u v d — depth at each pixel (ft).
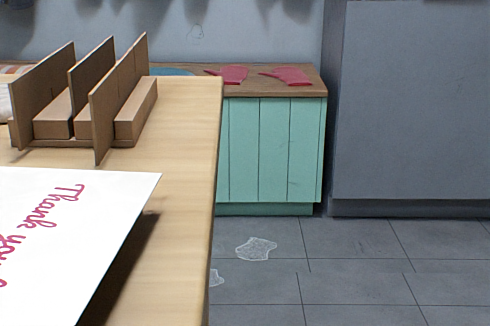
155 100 1.802
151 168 1.305
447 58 5.539
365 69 5.565
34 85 1.427
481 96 5.688
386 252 5.726
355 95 5.663
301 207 6.402
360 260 5.582
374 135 5.826
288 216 6.422
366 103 5.696
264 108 5.826
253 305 4.901
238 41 6.830
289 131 5.932
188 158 1.364
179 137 1.502
